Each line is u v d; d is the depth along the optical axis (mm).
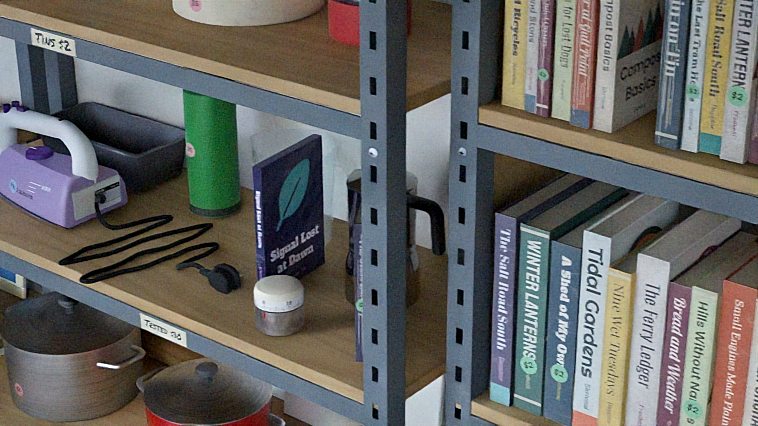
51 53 2374
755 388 1429
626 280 1483
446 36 1736
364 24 1490
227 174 2102
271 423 2174
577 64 1431
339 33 1705
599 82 1427
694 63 1358
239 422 2089
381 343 1631
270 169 1823
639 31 1430
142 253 2009
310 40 1725
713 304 1426
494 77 1520
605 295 1514
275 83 1604
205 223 2094
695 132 1382
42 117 2109
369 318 1630
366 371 1662
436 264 1982
